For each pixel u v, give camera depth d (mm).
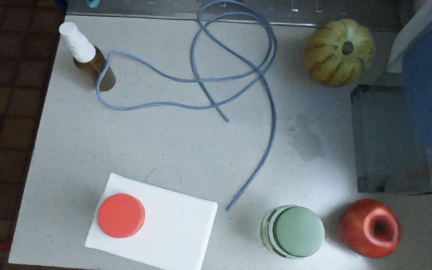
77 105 449
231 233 398
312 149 431
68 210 406
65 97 453
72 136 436
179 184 416
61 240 395
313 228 312
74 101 451
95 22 491
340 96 455
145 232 216
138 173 421
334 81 400
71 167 423
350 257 390
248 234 398
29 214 404
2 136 1380
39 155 427
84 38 359
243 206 408
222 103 441
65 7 1179
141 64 469
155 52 475
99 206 221
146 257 211
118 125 441
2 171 1334
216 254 391
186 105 444
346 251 392
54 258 389
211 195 412
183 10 505
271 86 459
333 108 449
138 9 506
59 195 412
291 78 463
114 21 492
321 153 429
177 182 417
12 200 1298
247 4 506
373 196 412
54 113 446
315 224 313
